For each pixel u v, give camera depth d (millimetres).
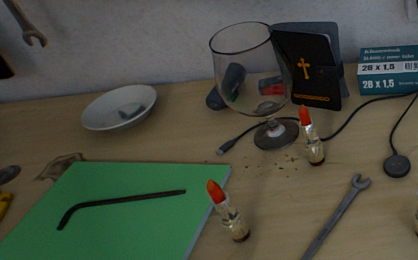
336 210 430
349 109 568
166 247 410
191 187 471
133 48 642
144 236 424
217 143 540
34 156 557
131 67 666
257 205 452
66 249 421
